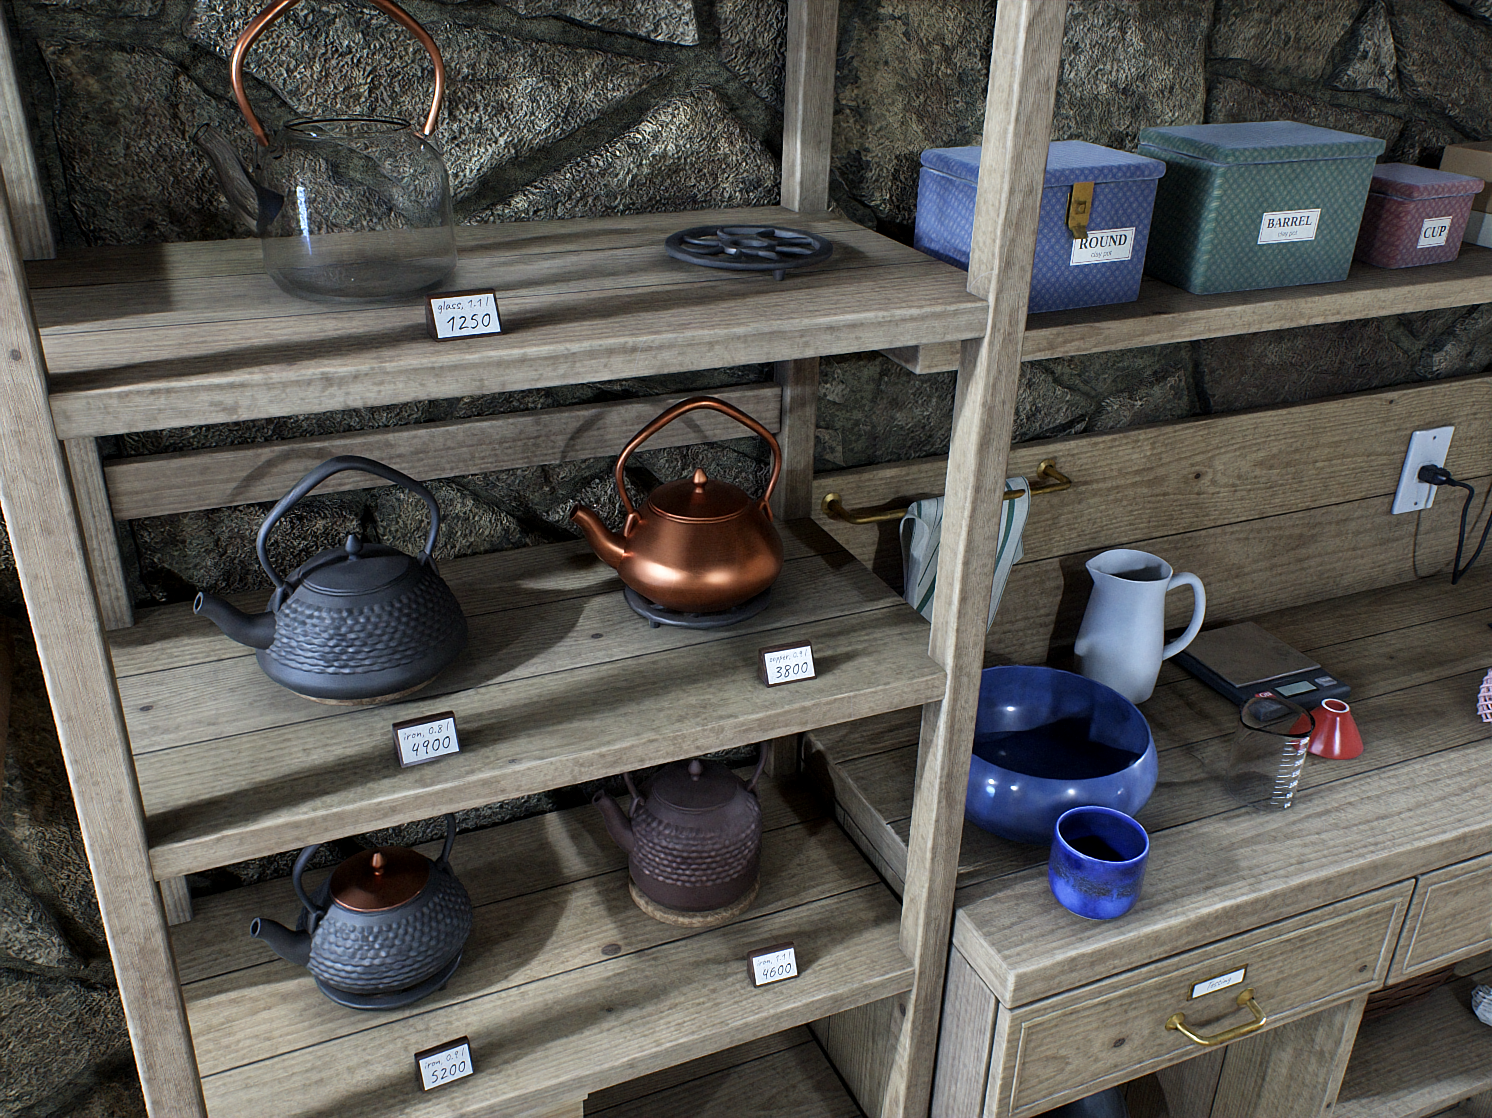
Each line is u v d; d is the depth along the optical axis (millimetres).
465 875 1371
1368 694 1622
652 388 1327
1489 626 1783
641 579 1142
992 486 1050
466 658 1121
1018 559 1546
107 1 1012
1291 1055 1594
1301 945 1354
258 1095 1118
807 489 1383
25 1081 1367
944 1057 1329
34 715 1207
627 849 1313
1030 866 1313
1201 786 1442
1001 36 914
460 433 1213
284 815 926
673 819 1278
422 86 1110
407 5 1106
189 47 1052
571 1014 1205
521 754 997
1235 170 1264
